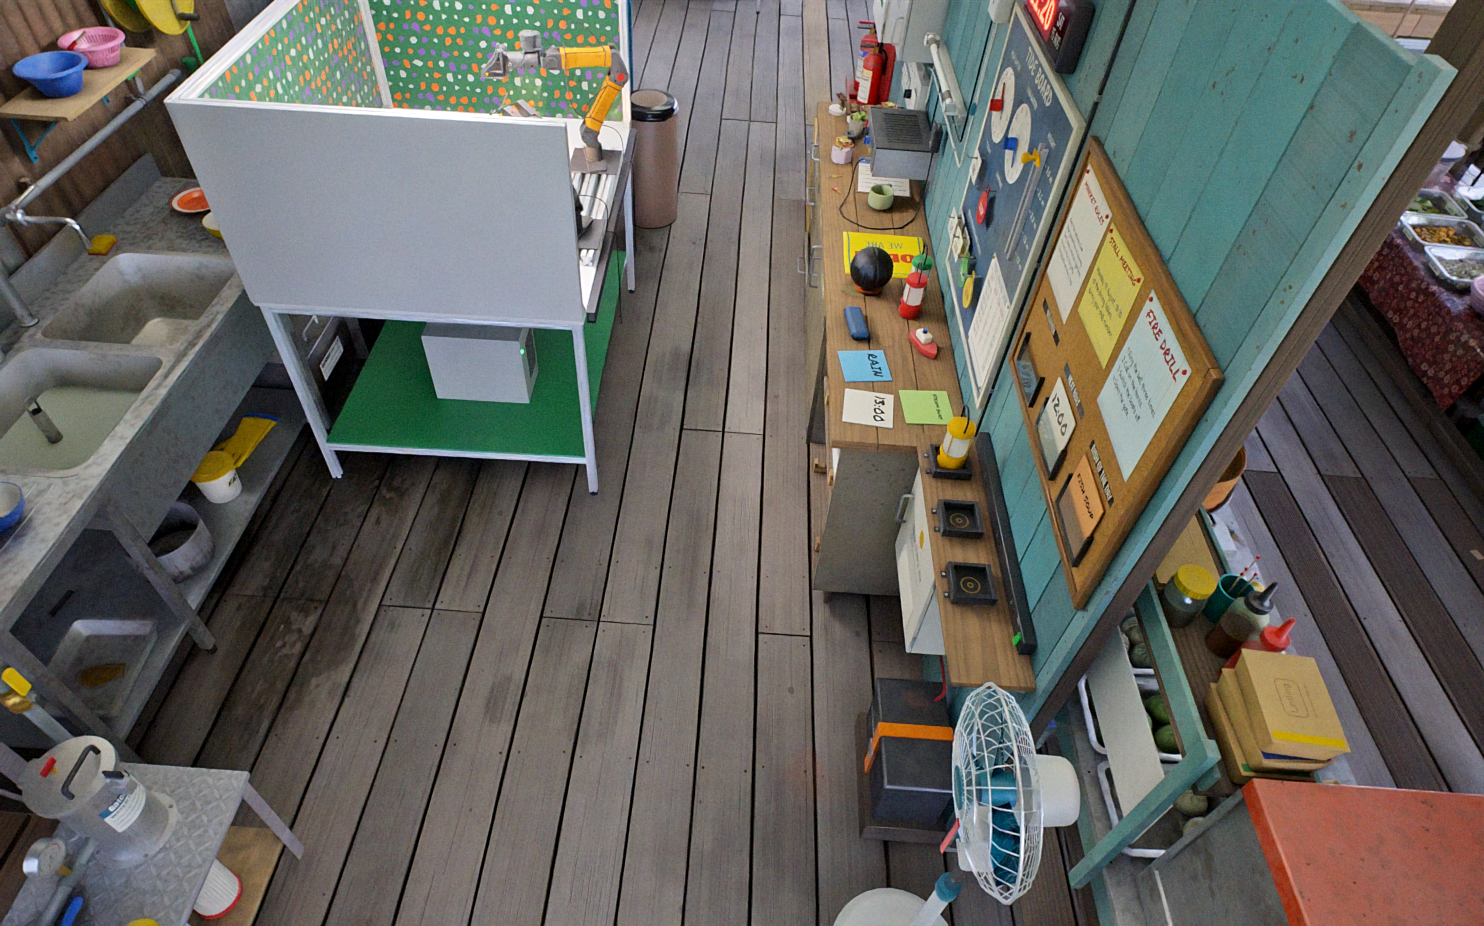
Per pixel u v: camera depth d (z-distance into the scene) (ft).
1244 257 4.002
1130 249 5.093
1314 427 12.903
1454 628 10.491
